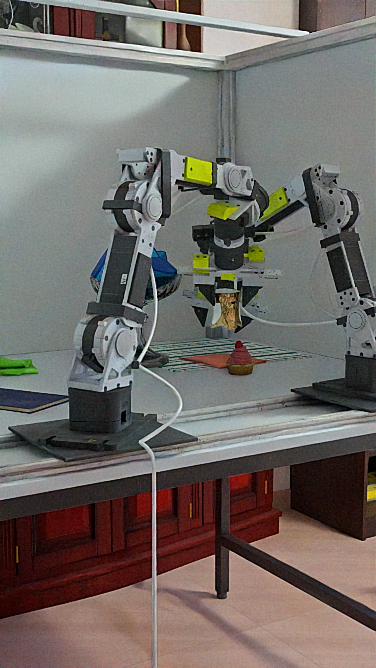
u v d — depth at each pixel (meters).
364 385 1.682
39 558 2.692
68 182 2.379
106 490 1.310
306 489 3.557
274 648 2.474
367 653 2.447
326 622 2.633
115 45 2.362
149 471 1.335
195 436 1.404
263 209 1.698
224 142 2.590
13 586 2.667
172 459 1.356
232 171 1.568
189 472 1.388
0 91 2.247
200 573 2.991
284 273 2.458
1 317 2.321
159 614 2.683
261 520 3.285
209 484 3.094
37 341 2.385
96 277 2.097
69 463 1.274
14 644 2.493
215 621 2.637
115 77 2.417
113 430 1.357
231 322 1.757
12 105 2.269
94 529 2.793
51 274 2.384
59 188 2.367
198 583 2.909
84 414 1.363
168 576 2.965
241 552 2.663
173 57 2.473
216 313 1.765
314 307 2.360
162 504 2.957
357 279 1.710
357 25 2.092
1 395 1.761
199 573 2.991
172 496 2.996
